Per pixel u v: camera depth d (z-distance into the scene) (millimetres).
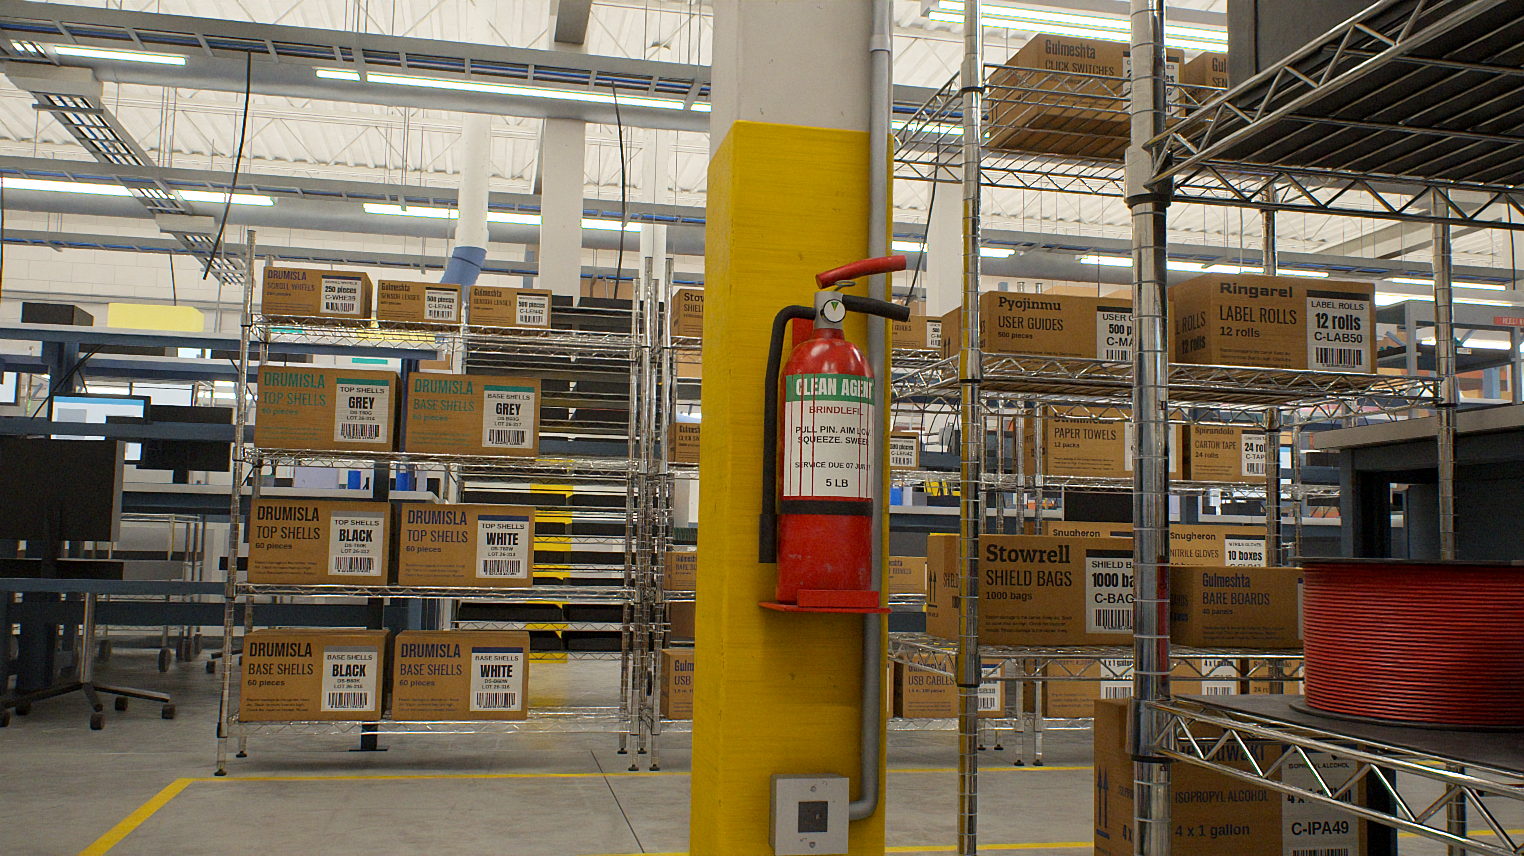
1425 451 2120
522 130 10712
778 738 1530
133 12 5890
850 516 1441
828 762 1539
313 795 3509
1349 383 1869
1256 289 1973
